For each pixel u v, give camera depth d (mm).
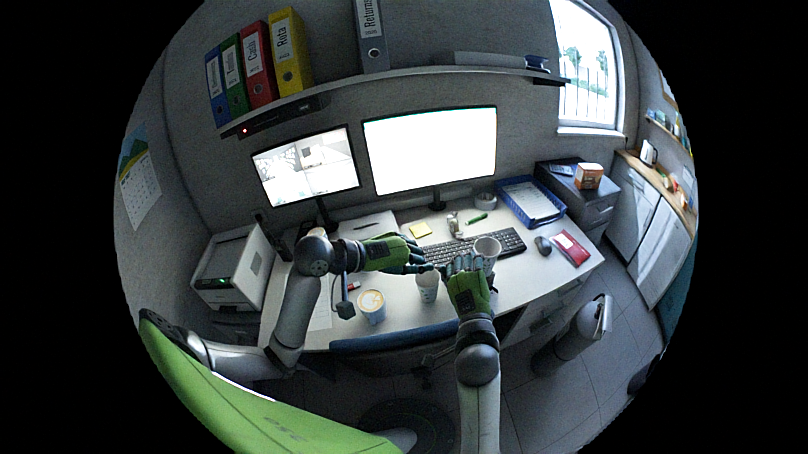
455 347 311
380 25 469
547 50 754
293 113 585
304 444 65
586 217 881
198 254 874
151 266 431
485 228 955
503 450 536
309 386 1019
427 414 835
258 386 923
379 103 865
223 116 504
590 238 1018
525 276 724
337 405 924
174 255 649
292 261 927
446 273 457
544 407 701
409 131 823
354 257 378
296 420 118
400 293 754
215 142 760
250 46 397
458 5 618
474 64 601
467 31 705
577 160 1144
